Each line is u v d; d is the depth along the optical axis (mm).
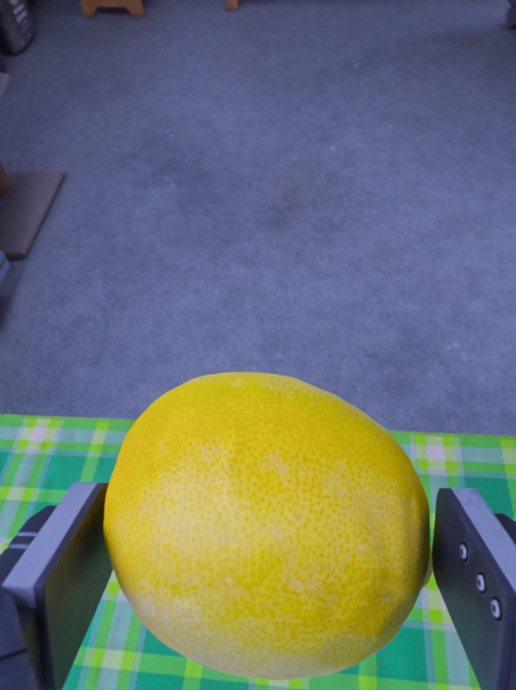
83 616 108
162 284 1893
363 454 107
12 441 554
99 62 2970
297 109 2489
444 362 1587
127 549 102
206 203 2140
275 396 111
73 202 2228
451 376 1556
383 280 1804
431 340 1639
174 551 96
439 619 420
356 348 1648
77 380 1677
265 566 95
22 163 2440
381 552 101
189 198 2170
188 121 2518
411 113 2380
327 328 1705
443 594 118
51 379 1689
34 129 2608
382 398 1535
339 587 97
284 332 1712
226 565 94
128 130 2521
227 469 98
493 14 2864
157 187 2234
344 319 1720
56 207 2219
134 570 101
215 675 412
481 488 478
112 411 1596
